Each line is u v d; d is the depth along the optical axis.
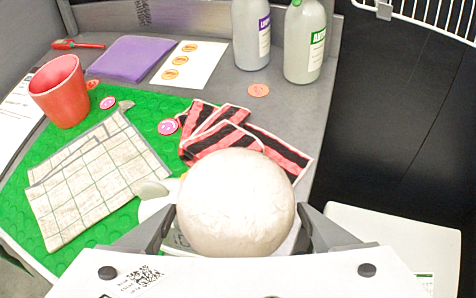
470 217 0.674
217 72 0.517
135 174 0.379
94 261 0.082
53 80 0.451
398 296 0.061
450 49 0.411
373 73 0.537
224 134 0.378
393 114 0.588
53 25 0.694
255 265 0.085
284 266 0.083
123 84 0.521
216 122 0.402
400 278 0.069
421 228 0.659
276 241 0.150
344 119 0.660
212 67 0.526
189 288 0.073
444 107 0.508
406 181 0.725
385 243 0.651
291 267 0.082
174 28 0.614
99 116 0.465
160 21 0.610
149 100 0.478
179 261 0.087
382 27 0.454
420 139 0.602
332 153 0.762
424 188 0.714
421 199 0.752
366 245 0.105
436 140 0.580
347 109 0.635
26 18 0.588
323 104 0.448
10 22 0.539
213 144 0.364
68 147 0.422
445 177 0.647
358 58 0.527
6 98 0.552
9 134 0.464
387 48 0.481
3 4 0.492
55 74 0.449
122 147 0.412
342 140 0.713
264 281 0.076
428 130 0.572
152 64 0.542
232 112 0.422
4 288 0.966
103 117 0.462
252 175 0.148
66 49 0.656
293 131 0.417
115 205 0.346
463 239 0.678
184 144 0.356
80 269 0.077
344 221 0.707
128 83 0.522
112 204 0.347
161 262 0.086
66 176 0.383
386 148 0.670
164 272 0.080
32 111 0.500
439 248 0.610
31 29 0.620
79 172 0.386
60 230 0.326
